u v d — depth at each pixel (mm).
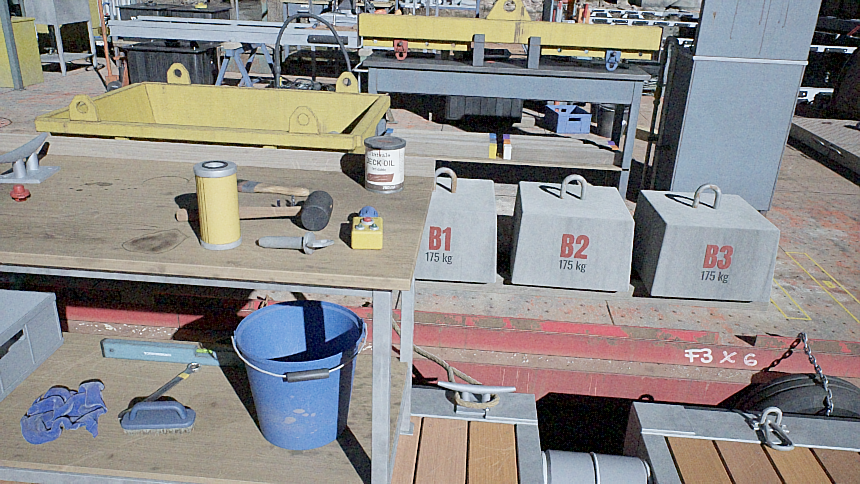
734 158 3871
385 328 1325
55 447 1592
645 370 2649
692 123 3814
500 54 4163
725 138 3832
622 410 2685
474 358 2682
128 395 1789
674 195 3103
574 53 3841
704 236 2758
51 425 1653
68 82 7267
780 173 5002
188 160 1864
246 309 2765
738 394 2615
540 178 4649
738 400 2625
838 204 4369
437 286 3002
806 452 2075
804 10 3549
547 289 2970
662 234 2783
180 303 2778
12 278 2932
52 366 1899
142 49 6085
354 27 6117
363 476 1542
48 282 2929
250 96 3498
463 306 2871
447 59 4069
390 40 3892
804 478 1967
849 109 6786
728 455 2049
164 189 1651
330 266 1276
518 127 6089
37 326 1874
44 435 1605
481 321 2703
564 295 2976
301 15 5345
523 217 2811
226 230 1316
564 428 2855
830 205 4343
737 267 2795
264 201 1598
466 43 3866
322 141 2631
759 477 1965
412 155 4100
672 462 2009
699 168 3908
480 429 2119
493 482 1904
